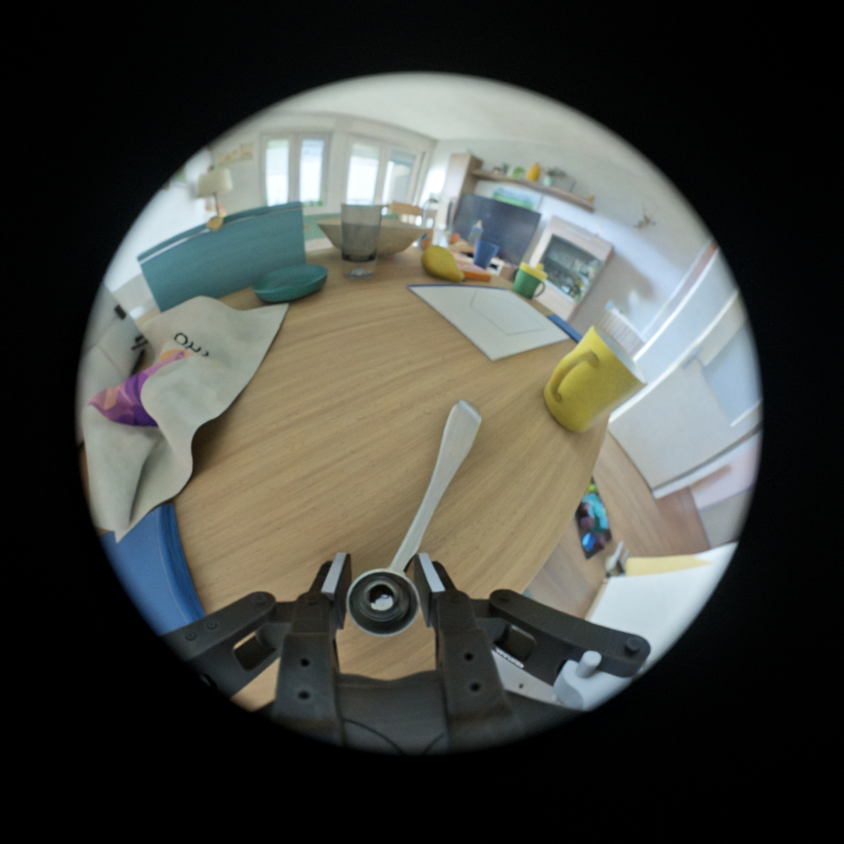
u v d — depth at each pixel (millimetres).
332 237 307
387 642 68
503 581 98
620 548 705
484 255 468
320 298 243
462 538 113
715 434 486
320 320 211
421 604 68
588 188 902
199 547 66
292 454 121
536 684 93
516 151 1095
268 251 227
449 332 241
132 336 90
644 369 1017
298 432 131
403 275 343
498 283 461
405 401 166
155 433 80
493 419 173
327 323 209
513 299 385
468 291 341
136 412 66
